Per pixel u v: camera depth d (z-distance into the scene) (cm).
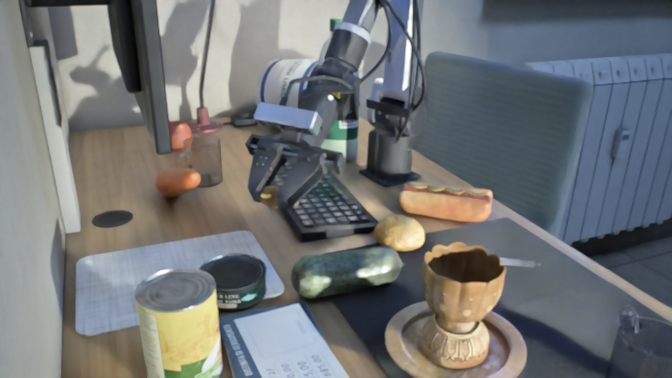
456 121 125.4
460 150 125.8
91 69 129.3
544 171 110.5
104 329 63.6
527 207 114.6
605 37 188.1
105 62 129.9
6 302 37.7
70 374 57.0
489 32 168.9
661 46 200.4
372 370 58.5
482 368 55.0
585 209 198.9
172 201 96.1
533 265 76.5
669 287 208.9
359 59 85.5
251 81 145.5
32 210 55.7
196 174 84.3
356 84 85.2
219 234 85.0
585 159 189.0
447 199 89.1
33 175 60.3
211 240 83.3
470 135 123.0
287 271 76.0
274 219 90.4
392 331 58.8
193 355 53.1
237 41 140.2
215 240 83.3
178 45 134.9
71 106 130.6
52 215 72.0
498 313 67.4
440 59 126.7
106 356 59.7
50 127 78.0
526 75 110.9
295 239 84.4
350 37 84.1
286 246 82.4
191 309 51.2
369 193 100.7
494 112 117.4
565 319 66.5
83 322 64.6
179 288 54.3
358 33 84.4
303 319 64.7
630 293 72.5
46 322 53.4
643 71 186.1
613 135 190.1
